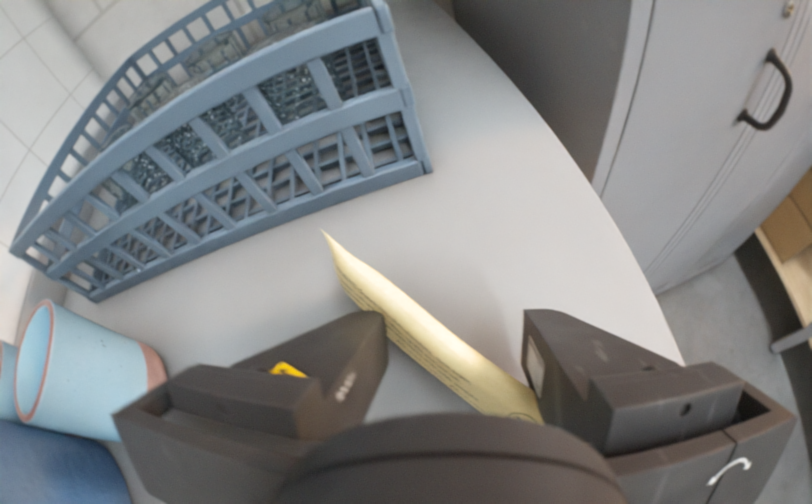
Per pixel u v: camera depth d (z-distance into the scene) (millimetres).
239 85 144
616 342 89
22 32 201
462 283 190
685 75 196
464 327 178
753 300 823
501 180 219
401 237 214
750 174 374
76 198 157
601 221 188
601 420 51
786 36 144
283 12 398
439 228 211
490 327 174
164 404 63
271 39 430
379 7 129
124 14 341
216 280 234
